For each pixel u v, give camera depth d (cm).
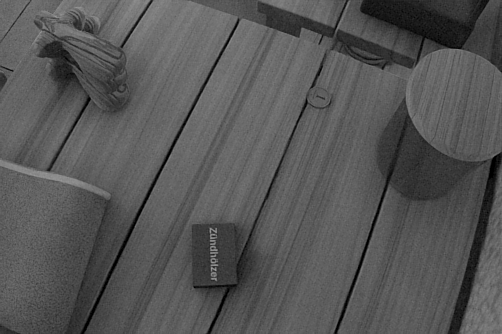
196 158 46.4
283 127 47.9
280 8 58.0
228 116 48.0
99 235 43.4
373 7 56.4
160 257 43.0
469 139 35.4
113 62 43.2
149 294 41.8
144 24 51.5
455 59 37.9
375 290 42.7
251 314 41.6
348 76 50.3
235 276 41.4
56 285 38.9
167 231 43.8
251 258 43.3
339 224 44.7
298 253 43.6
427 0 53.4
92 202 41.7
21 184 42.4
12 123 46.9
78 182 41.4
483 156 35.2
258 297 42.1
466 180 46.8
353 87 49.8
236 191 45.4
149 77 49.2
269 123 48.0
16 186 42.3
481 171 47.2
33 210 41.1
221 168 46.1
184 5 52.6
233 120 47.9
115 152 46.2
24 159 45.6
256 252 43.5
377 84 50.1
